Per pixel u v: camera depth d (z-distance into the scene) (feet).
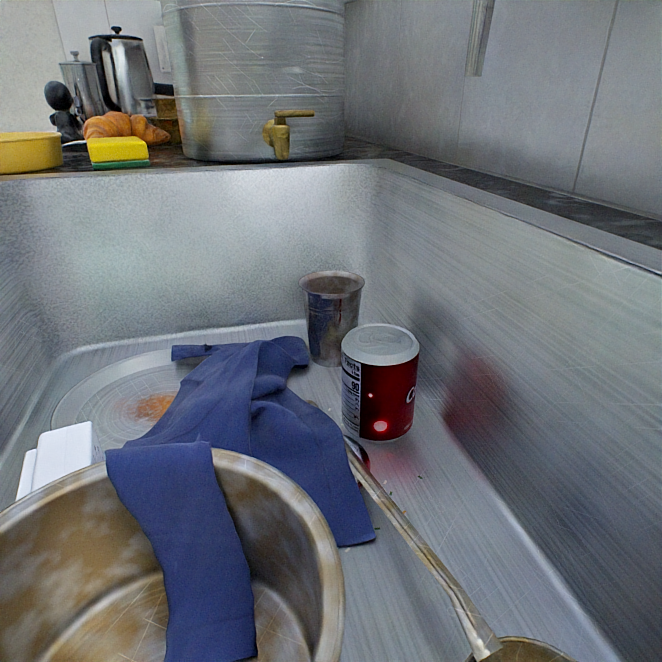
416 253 1.501
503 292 1.062
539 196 1.226
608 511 0.812
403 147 2.231
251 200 1.778
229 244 1.824
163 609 0.899
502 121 1.465
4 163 1.661
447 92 1.769
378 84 2.442
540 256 0.933
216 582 0.907
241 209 1.782
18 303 1.553
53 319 1.715
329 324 1.593
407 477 1.208
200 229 1.774
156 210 1.707
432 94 1.886
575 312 0.853
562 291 0.881
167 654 0.822
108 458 0.828
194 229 1.768
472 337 1.207
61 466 0.934
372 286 1.925
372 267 1.898
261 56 1.710
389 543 1.032
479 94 1.567
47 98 2.553
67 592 0.846
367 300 1.972
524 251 0.980
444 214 1.303
